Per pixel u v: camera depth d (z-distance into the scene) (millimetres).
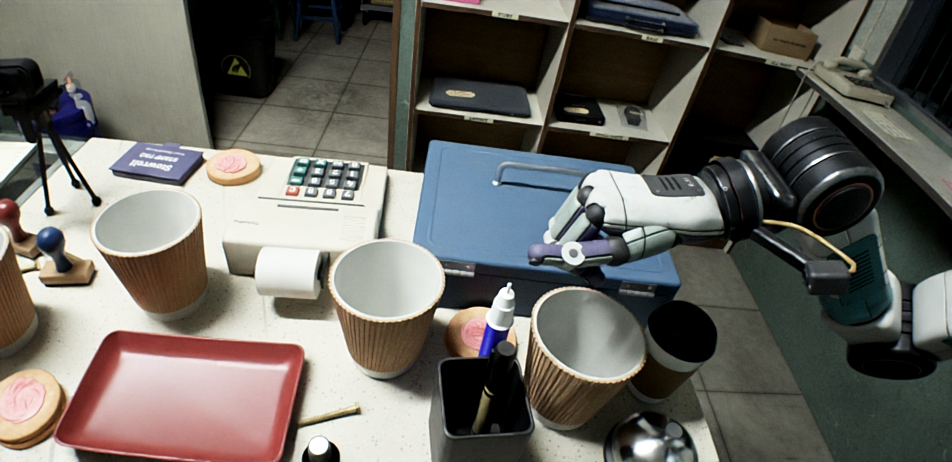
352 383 473
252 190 676
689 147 1981
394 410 458
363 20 3797
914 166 1064
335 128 2590
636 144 2168
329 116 2678
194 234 453
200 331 492
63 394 406
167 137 2178
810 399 1612
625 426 437
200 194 654
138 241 497
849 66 1430
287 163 697
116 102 2058
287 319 520
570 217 366
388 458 422
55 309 480
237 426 419
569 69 2000
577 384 390
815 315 1648
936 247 1200
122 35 1862
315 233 546
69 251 543
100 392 417
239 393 443
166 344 460
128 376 436
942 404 1107
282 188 647
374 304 514
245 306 525
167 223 507
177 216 503
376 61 3332
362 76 3121
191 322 498
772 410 1587
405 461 422
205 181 677
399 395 471
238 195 664
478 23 1884
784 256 327
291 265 491
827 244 317
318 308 537
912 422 1195
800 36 1647
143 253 417
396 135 2222
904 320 475
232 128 2462
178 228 512
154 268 433
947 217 1172
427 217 555
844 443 1429
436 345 521
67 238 558
